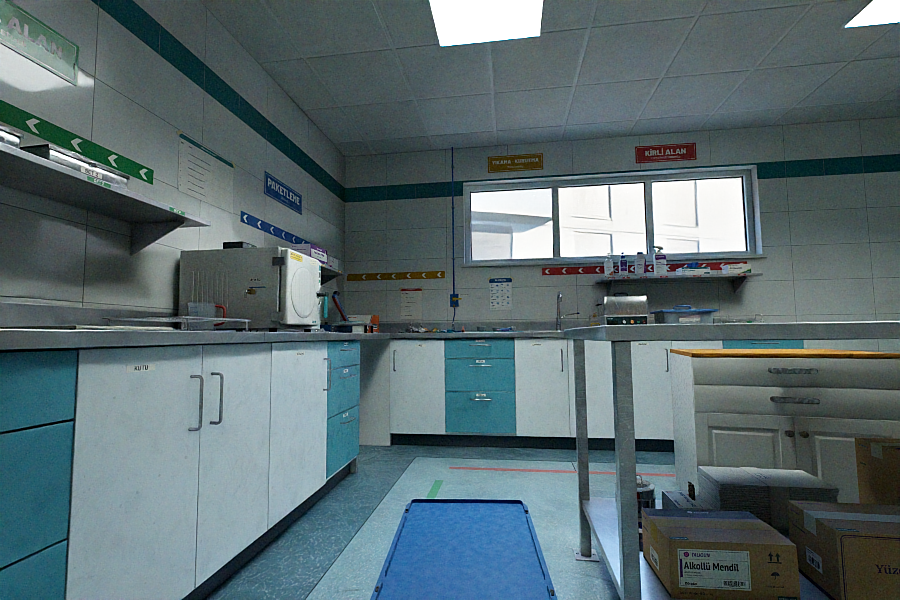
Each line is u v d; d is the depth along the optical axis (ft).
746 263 12.163
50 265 4.989
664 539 3.593
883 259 11.684
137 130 6.204
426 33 8.428
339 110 11.265
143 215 5.684
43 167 4.065
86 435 3.252
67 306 5.123
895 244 11.669
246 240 8.730
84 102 5.432
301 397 6.588
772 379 6.188
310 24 8.152
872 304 11.642
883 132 11.912
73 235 5.260
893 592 3.260
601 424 10.425
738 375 6.327
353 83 10.069
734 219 12.701
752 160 12.346
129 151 6.065
